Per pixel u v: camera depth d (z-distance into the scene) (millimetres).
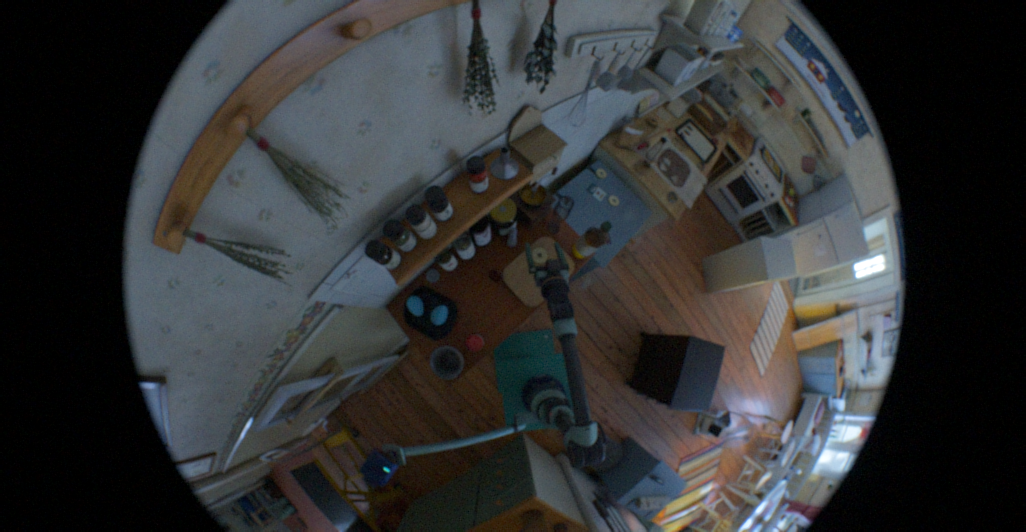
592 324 1741
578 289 1793
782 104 805
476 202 567
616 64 580
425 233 503
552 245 937
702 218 2015
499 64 353
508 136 582
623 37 415
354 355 1018
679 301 1810
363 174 358
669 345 1315
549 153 598
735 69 1053
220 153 100
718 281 1678
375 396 1532
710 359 1116
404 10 148
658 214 1193
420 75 274
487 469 1214
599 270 1833
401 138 361
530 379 889
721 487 1317
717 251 1945
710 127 1238
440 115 381
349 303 634
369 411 1498
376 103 263
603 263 1115
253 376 388
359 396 1518
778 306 1853
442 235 545
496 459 1282
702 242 1952
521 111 539
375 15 132
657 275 1850
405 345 1642
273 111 142
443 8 185
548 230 965
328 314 568
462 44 265
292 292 393
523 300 887
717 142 1248
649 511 930
